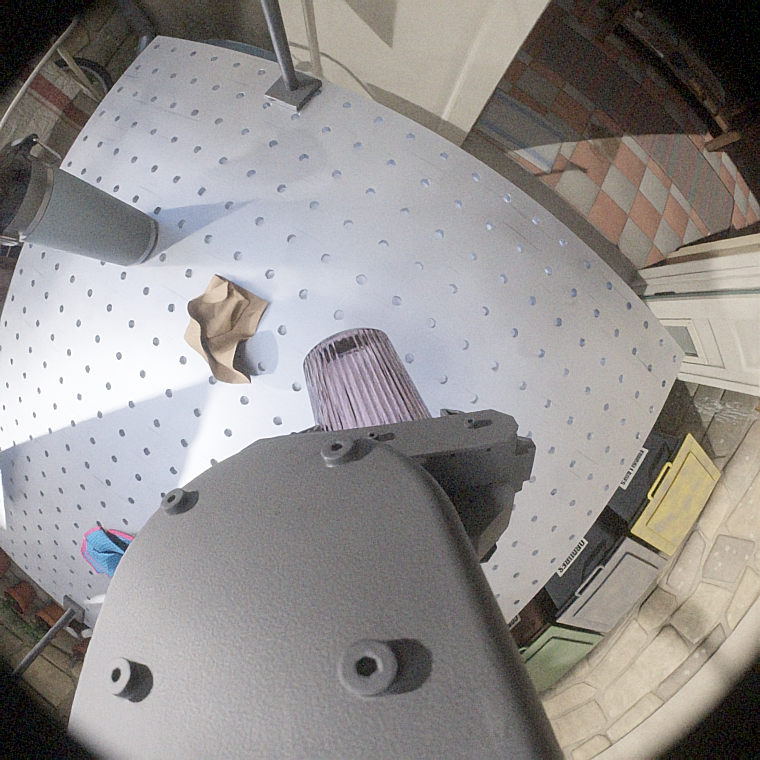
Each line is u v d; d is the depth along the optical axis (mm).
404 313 407
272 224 382
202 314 367
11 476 403
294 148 368
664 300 984
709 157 1160
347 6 429
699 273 832
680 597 725
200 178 365
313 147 369
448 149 379
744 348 715
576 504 464
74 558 439
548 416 438
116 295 379
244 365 405
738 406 859
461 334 415
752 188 1199
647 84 1082
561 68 1065
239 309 382
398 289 403
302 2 409
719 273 735
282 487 51
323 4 423
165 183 361
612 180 1172
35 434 396
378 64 629
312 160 372
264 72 349
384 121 368
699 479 772
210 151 359
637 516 803
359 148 384
